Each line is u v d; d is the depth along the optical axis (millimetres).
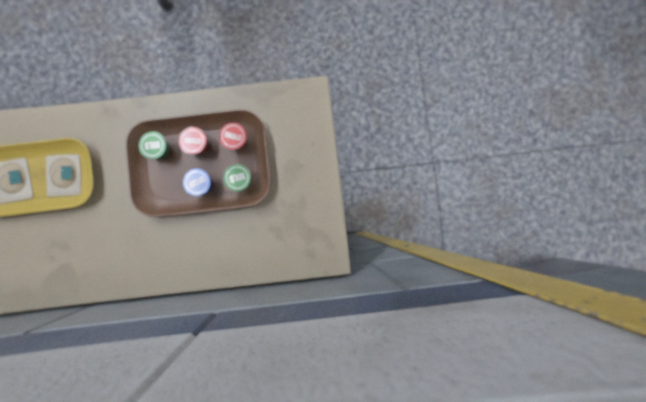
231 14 1500
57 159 461
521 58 1494
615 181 1474
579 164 1477
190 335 291
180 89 1488
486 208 1469
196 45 1495
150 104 473
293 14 1501
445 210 1469
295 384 183
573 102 1487
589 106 1486
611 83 1490
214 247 466
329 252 466
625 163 1477
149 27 1498
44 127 472
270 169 470
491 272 379
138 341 288
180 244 466
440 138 1480
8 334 367
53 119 472
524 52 1495
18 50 1493
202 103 474
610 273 1133
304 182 470
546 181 1474
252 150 466
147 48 1494
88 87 1488
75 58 1492
